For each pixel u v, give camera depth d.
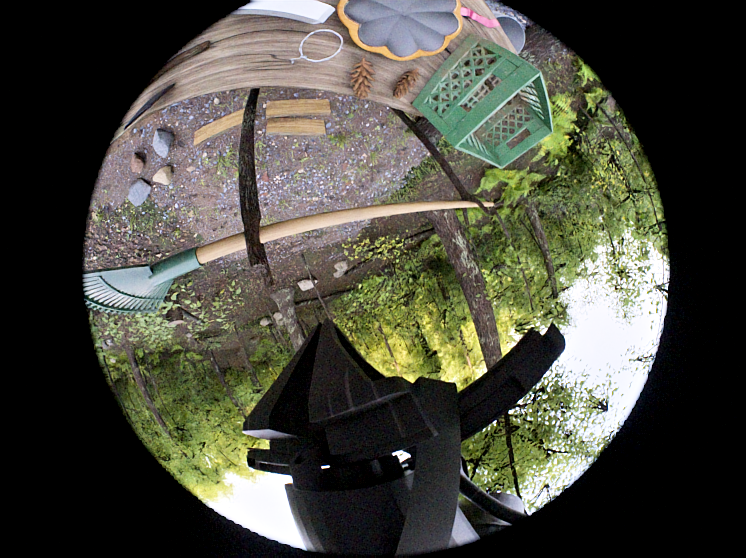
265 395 0.050
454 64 0.159
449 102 0.240
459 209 4.010
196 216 0.778
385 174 1.724
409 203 0.374
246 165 0.212
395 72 0.204
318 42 0.089
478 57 0.107
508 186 2.886
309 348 0.081
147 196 0.282
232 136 0.532
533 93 0.132
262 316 5.925
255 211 0.206
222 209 0.996
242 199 0.202
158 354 2.196
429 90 0.254
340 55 0.135
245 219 0.185
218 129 0.394
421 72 0.208
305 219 0.247
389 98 0.285
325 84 0.198
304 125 0.717
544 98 0.103
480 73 0.174
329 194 1.688
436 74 0.209
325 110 0.657
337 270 5.721
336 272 5.730
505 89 0.127
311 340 0.087
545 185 2.777
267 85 0.140
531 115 0.253
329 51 0.118
